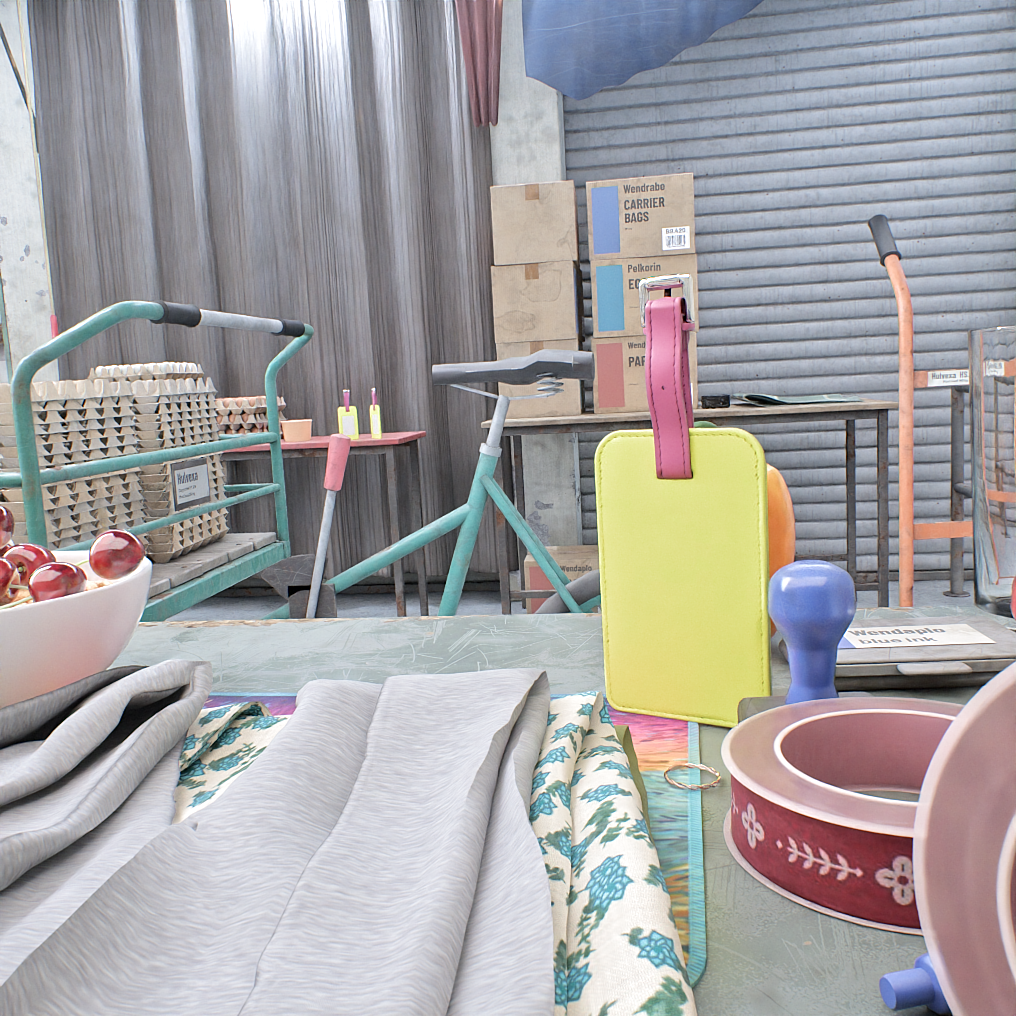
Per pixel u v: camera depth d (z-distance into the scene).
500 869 0.232
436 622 0.585
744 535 0.370
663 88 3.955
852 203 3.924
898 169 3.871
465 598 4.220
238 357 4.081
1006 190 3.834
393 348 4.004
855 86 3.864
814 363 4.018
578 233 3.730
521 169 3.861
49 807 0.287
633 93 3.971
